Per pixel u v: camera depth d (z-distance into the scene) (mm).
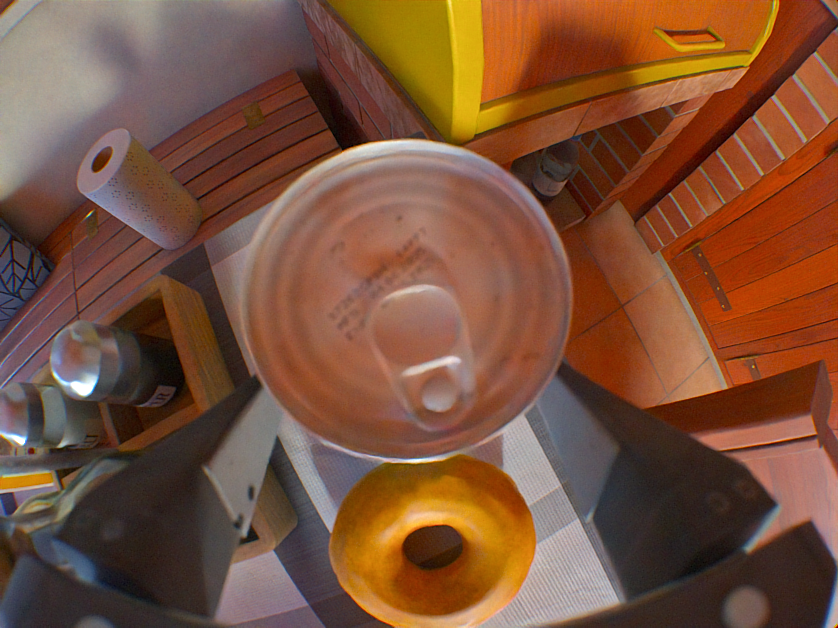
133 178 393
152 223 478
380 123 496
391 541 149
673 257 964
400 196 100
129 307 166
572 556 173
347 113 675
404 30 257
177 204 506
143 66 453
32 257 507
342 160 101
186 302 180
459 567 148
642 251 1045
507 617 165
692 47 255
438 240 97
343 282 95
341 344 91
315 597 168
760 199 574
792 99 362
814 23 221
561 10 219
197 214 570
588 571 170
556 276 94
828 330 485
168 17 399
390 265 96
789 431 96
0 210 431
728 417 135
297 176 601
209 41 497
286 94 648
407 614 135
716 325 887
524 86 287
